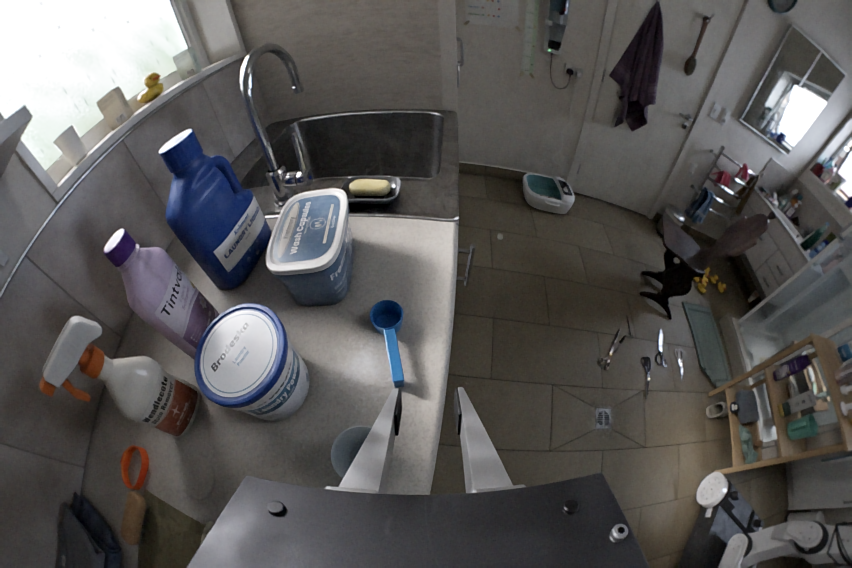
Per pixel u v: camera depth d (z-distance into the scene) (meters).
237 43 0.520
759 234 0.480
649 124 1.017
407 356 0.386
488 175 1.919
